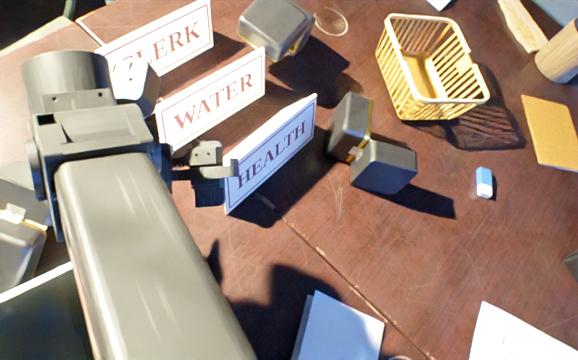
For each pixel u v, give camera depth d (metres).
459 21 1.028
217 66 0.776
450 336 0.689
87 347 0.486
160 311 0.201
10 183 0.523
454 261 0.748
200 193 0.487
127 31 0.753
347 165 0.768
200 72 0.760
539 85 1.014
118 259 0.221
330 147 0.742
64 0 1.672
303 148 0.756
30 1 1.628
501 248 0.788
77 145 0.283
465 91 0.933
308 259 0.674
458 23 1.023
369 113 0.727
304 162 0.745
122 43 0.653
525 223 0.829
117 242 0.230
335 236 0.704
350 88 0.844
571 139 0.959
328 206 0.723
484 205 0.818
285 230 0.683
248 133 0.737
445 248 0.754
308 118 0.725
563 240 0.838
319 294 0.633
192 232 0.640
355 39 0.904
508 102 0.958
